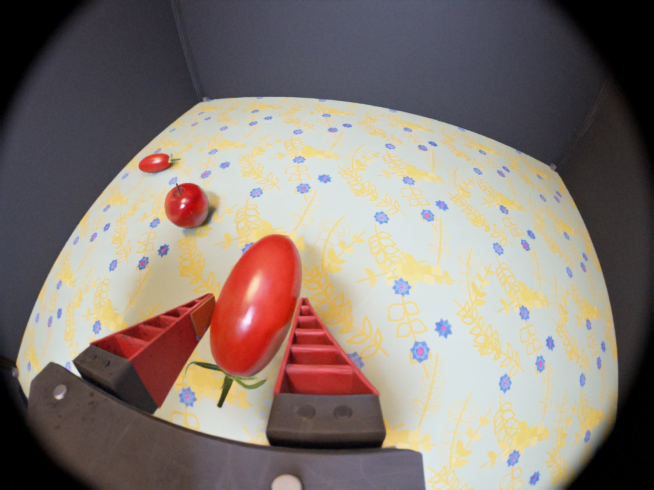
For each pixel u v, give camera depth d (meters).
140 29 0.302
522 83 0.341
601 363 0.165
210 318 0.117
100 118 0.340
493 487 0.119
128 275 0.294
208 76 0.593
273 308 0.107
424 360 0.231
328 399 0.051
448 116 0.528
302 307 0.110
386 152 0.445
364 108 0.572
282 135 0.486
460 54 0.365
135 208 0.378
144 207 0.377
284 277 0.114
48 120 0.199
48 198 0.263
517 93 0.371
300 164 0.421
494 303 0.262
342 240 0.324
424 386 0.214
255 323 0.102
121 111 0.394
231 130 0.517
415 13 0.319
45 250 0.274
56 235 0.303
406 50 0.412
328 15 0.380
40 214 0.248
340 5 0.350
